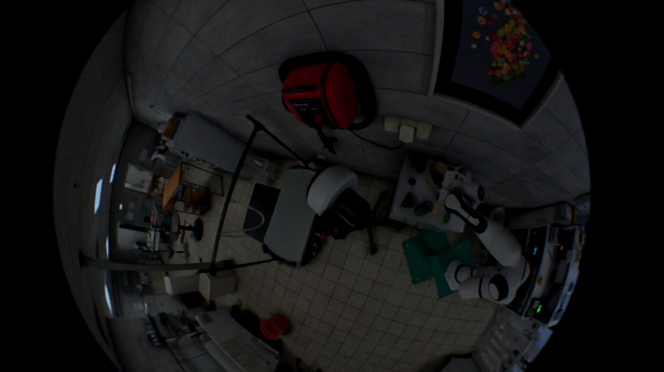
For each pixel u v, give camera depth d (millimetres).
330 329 1588
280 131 1446
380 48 380
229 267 1098
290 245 1721
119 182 2421
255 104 1033
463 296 467
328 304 1688
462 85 341
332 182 512
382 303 1471
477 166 729
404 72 441
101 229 1079
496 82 222
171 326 1292
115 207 2321
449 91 403
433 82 394
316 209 559
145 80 646
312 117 609
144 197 3503
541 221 443
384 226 1677
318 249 1749
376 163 1456
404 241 1558
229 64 608
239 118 1363
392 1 187
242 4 245
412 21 227
